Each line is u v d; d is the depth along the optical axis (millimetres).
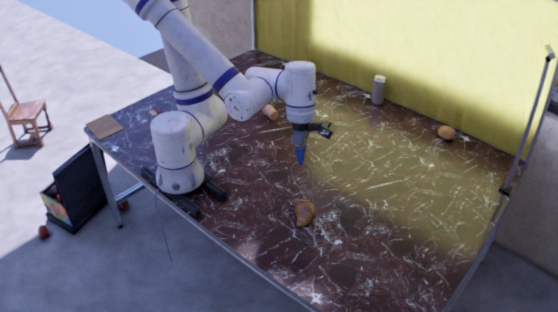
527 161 1888
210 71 1351
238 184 1807
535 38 1614
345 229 1600
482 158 1940
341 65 2494
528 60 1688
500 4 1662
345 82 2793
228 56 3520
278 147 2012
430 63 2078
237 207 1698
